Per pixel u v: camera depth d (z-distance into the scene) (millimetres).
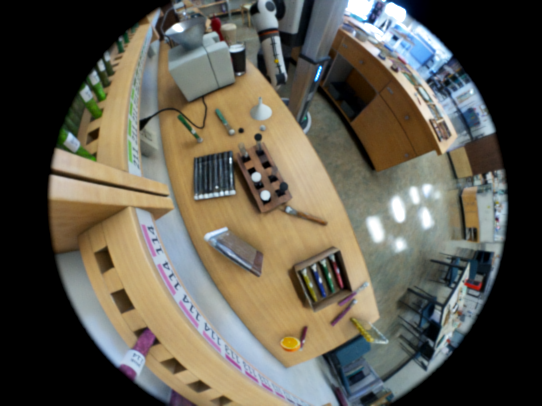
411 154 810
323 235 401
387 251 1375
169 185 363
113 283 56
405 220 1436
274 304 371
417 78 599
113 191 64
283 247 388
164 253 112
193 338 73
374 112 949
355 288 397
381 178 1437
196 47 233
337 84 1272
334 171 1379
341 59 910
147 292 70
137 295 64
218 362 72
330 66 1117
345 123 1452
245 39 1491
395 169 1478
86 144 57
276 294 375
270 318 366
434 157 1650
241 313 359
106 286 51
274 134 413
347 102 1302
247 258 280
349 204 1367
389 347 1274
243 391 65
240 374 76
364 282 402
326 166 1375
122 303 59
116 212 71
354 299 384
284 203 398
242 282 370
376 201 1404
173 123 386
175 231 311
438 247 1503
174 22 326
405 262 1396
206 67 288
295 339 344
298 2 172
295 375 345
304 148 417
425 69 2401
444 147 538
